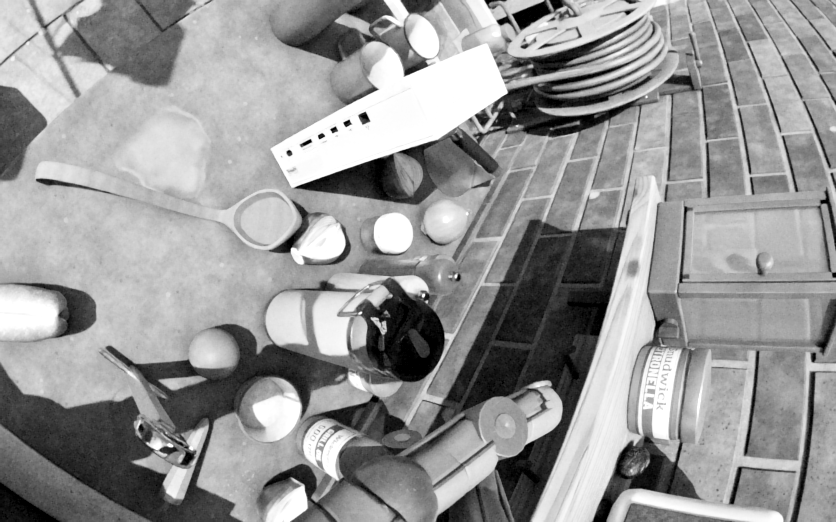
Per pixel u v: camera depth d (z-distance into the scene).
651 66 0.680
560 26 0.784
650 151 0.682
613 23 0.673
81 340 0.364
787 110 0.506
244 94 0.504
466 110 0.386
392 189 0.630
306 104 0.572
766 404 0.306
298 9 0.474
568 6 0.781
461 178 0.810
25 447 0.299
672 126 0.685
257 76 0.516
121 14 1.032
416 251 0.723
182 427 0.441
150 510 0.397
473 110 0.394
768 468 0.266
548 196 0.785
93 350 0.373
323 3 0.452
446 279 0.525
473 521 0.104
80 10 0.924
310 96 0.576
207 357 0.418
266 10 0.518
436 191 0.762
